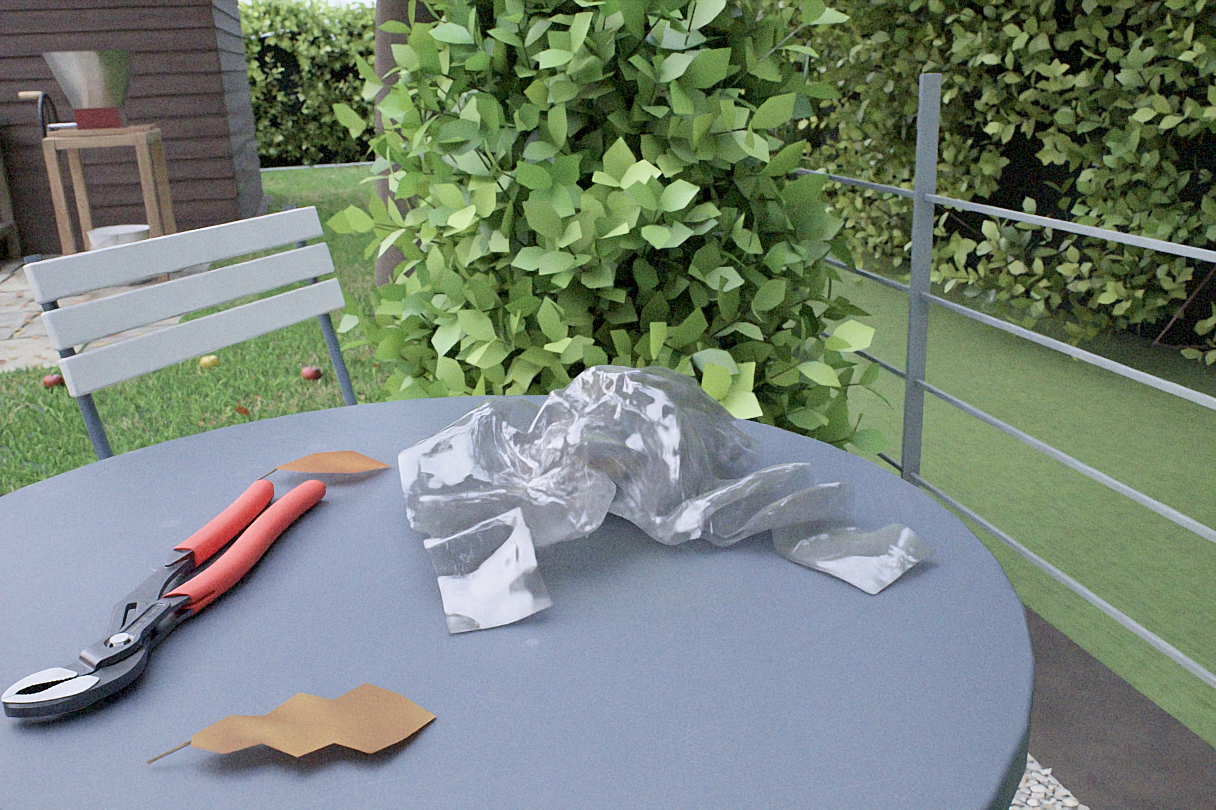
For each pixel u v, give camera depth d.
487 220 1.556
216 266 5.706
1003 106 3.734
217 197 6.601
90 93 5.068
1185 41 2.850
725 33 1.734
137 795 0.419
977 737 0.433
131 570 0.612
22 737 0.460
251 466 0.766
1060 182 4.029
